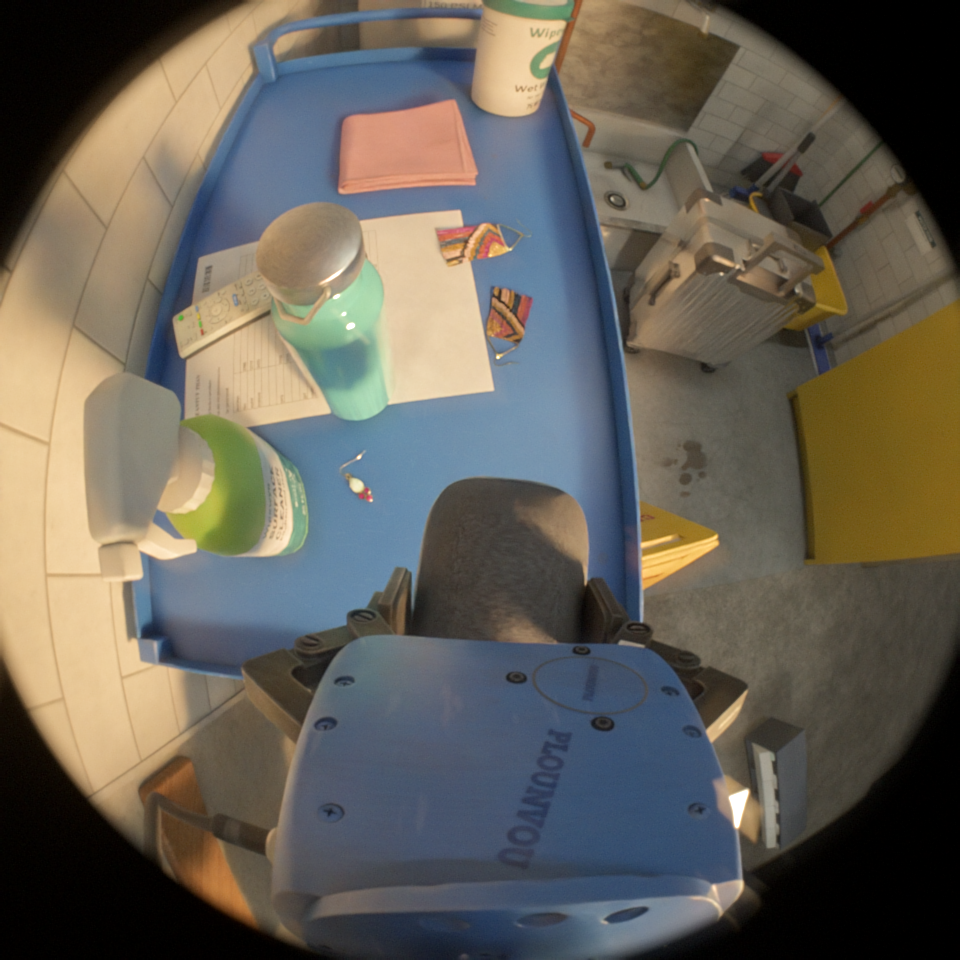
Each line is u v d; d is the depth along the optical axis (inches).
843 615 53.03
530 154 19.45
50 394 9.41
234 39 14.36
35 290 7.73
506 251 18.08
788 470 55.61
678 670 5.51
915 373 31.81
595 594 7.28
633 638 5.94
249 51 16.89
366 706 3.78
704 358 52.03
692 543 27.61
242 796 19.98
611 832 2.29
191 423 8.81
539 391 17.18
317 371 11.37
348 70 19.90
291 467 14.61
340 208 8.27
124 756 10.34
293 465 15.24
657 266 44.85
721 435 55.09
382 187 18.05
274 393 16.09
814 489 51.29
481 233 18.09
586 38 38.04
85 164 8.12
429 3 20.23
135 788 10.38
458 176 18.35
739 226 34.76
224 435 9.39
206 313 15.43
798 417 56.62
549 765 3.04
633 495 15.78
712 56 36.26
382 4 20.90
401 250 17.63
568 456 16.86
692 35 33.47
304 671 5.34
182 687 16.69
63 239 8.47
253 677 4.79
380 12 17.31
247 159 17.96
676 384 55.53
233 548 9.82
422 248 17.74
